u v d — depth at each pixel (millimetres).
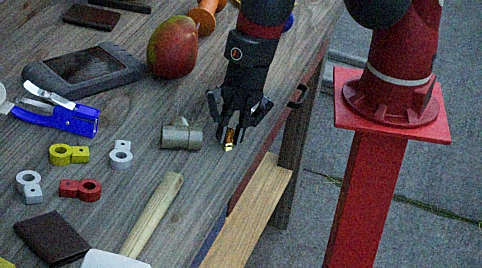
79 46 2146
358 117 2051
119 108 1964
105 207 1701
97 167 1792
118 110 1958
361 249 2282
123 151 1810
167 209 1720
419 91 2033
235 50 1763
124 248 1561
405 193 3363
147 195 1745
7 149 1799
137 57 2142
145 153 1850
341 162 3464
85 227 1650
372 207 2216
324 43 2662
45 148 1818
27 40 2136
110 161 1794
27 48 2108
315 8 2467
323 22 2409
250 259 2966
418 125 2045
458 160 3581
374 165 2155
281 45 2280
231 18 2358
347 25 4363
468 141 3699
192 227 1689
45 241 1581
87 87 1963
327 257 2363
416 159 3547
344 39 4247
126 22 2267
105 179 1766
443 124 2076
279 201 3056
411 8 1960
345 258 2299
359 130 2027
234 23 2338
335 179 3377
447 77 4093
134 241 1579
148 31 2246
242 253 2635
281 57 2232
